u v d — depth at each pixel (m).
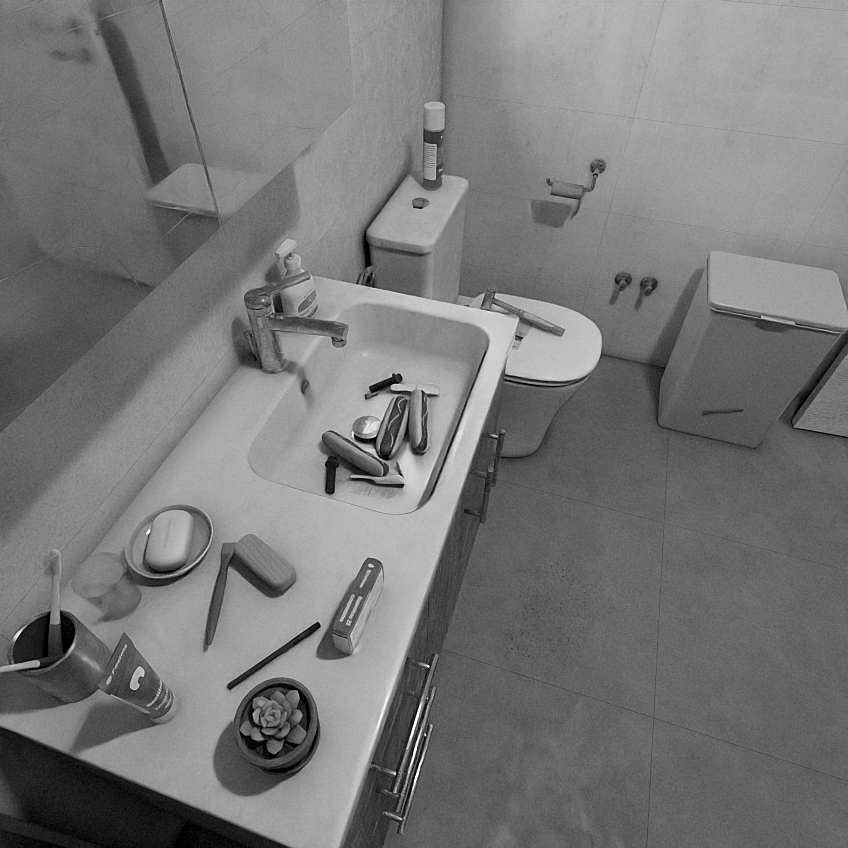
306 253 1.216
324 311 1.176
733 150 1.710
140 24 0.493
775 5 1.455
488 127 1.878
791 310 1.668
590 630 1.609
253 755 0.587
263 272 1.070
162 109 0.540
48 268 0.464
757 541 1.802
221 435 0.955
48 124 0.435
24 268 0.444
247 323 1.058
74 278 0.490
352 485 1.040
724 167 1.749
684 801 1.343
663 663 1.551
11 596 0.694
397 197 1.587
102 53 0.465
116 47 0.476
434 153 1.544
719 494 1.919
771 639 1.597
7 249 0.427
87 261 0.499
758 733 1.440
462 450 0.938
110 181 0.502
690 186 1.817
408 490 1.033
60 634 0.656
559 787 1.359
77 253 0.487
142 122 0.521
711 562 1.752
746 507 1.886
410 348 1.243
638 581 1.709
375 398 1.186
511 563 1.744
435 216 1.521
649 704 1.483
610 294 2.170
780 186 1.739
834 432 2.081
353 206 1.392
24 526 0.688
